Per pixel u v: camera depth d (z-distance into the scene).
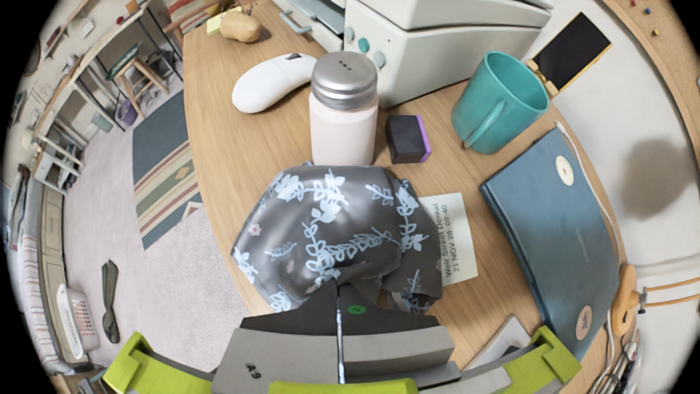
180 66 1.182
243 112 0.221
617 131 0.199
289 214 0.171
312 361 0.054
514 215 0.190
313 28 0.237
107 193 0.815
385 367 0.058
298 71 0.207
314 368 0.051
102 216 0.762
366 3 0.139
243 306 0.785
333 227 0.153
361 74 0.108
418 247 0.170
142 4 0.487
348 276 0.115
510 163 0.212
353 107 0.119
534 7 0.154
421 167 0.218
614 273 0.181
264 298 0.166
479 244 0.199
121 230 0.773
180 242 0.825
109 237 0.738
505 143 0.202
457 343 0.167
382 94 0.208
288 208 0.169
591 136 0.263
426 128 0.233
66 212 0.659
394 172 0.213
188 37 0.273
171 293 0.740
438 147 0.227
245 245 0.170
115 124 0.924
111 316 0.557
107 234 0.740
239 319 0.763
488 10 0.137
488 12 0.140
